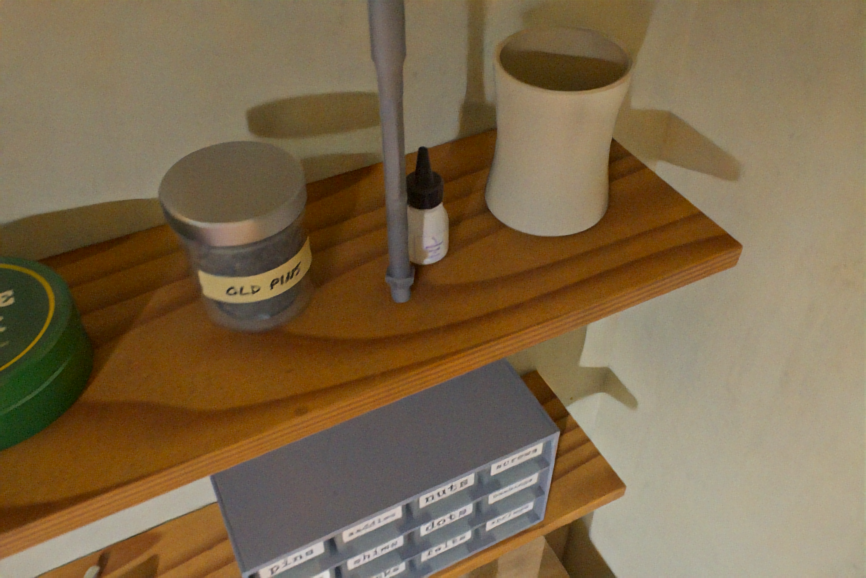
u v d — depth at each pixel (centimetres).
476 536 72.4
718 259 50.2
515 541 72.7
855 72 52.0
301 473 61.2
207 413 41.5
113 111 46.8
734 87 61.8
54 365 39.5
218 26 46.3
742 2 58.5
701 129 66.7
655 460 91.8
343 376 43.2
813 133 56.5
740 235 66.5
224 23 46.4
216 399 42.2
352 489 60.1
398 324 46.0
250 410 41.6
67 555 71.4
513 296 47.5
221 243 39.7
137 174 50.1
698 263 49.5
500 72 45.5
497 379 67.6
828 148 55.8
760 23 57.6
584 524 117.1
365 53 51.8
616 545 109.3
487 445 62.8
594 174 49.1
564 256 50.1
